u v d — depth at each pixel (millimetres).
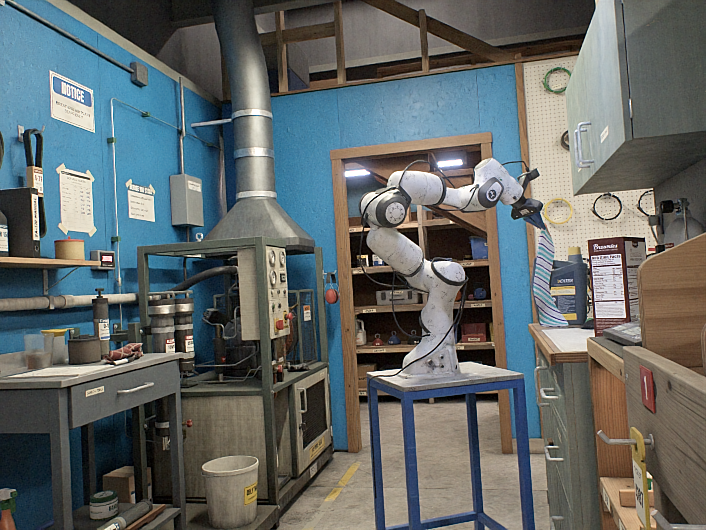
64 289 2635
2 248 2127
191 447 2924
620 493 1163
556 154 3708
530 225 3710
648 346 617
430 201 1982
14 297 2359
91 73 2920
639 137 1413
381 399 5717
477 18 6063
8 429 1846
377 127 3967
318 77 6442
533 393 3695
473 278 5766
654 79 1409
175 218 3545
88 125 2866
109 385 2016
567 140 3695
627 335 1166
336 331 3992
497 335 3737
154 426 2616
